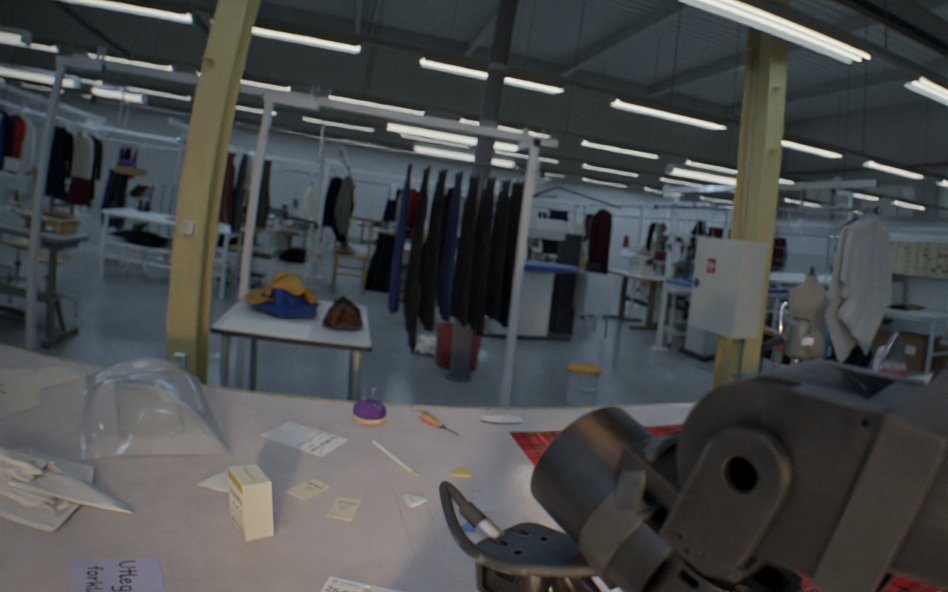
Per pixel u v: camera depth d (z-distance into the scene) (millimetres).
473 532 760
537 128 9643
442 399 3861
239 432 893
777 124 3984
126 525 494
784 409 165
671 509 193
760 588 176
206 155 2362
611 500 205
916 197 16805
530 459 1087
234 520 598
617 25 14457
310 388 3473
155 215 5509
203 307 2528
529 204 3668
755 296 3660
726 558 159
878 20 4432
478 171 4602
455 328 4469
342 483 820
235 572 501
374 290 6388
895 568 134
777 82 4007
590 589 225
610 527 199
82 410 728
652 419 1460
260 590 486
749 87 4251
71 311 3395
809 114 21353
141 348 3209
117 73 12256
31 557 343
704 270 3953
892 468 137
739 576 156
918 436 134
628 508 197
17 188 2679
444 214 6520
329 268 9664
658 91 19490
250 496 591
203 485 662
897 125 17900
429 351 4996
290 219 7073
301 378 3626
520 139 3950
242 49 2692
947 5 9547
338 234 7291
